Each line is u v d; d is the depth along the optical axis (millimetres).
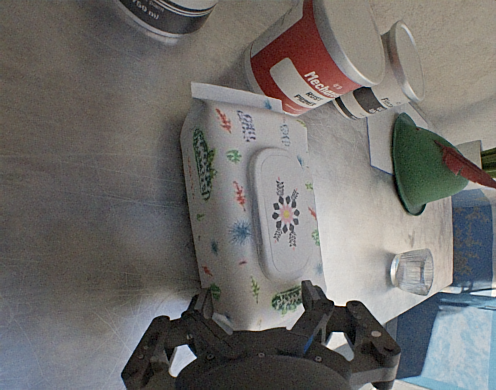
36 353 142
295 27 195
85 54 160
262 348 128
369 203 427
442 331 1952
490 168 649
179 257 214
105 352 170
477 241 2523
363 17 214
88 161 164
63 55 152
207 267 203
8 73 136
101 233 172
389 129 499
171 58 202
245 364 81
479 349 1726
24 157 139
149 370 114
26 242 140
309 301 183
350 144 392
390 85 301
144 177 193
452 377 1853
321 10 171
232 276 181
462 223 2645
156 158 199
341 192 371
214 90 196
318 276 232
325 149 348
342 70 203
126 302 183
